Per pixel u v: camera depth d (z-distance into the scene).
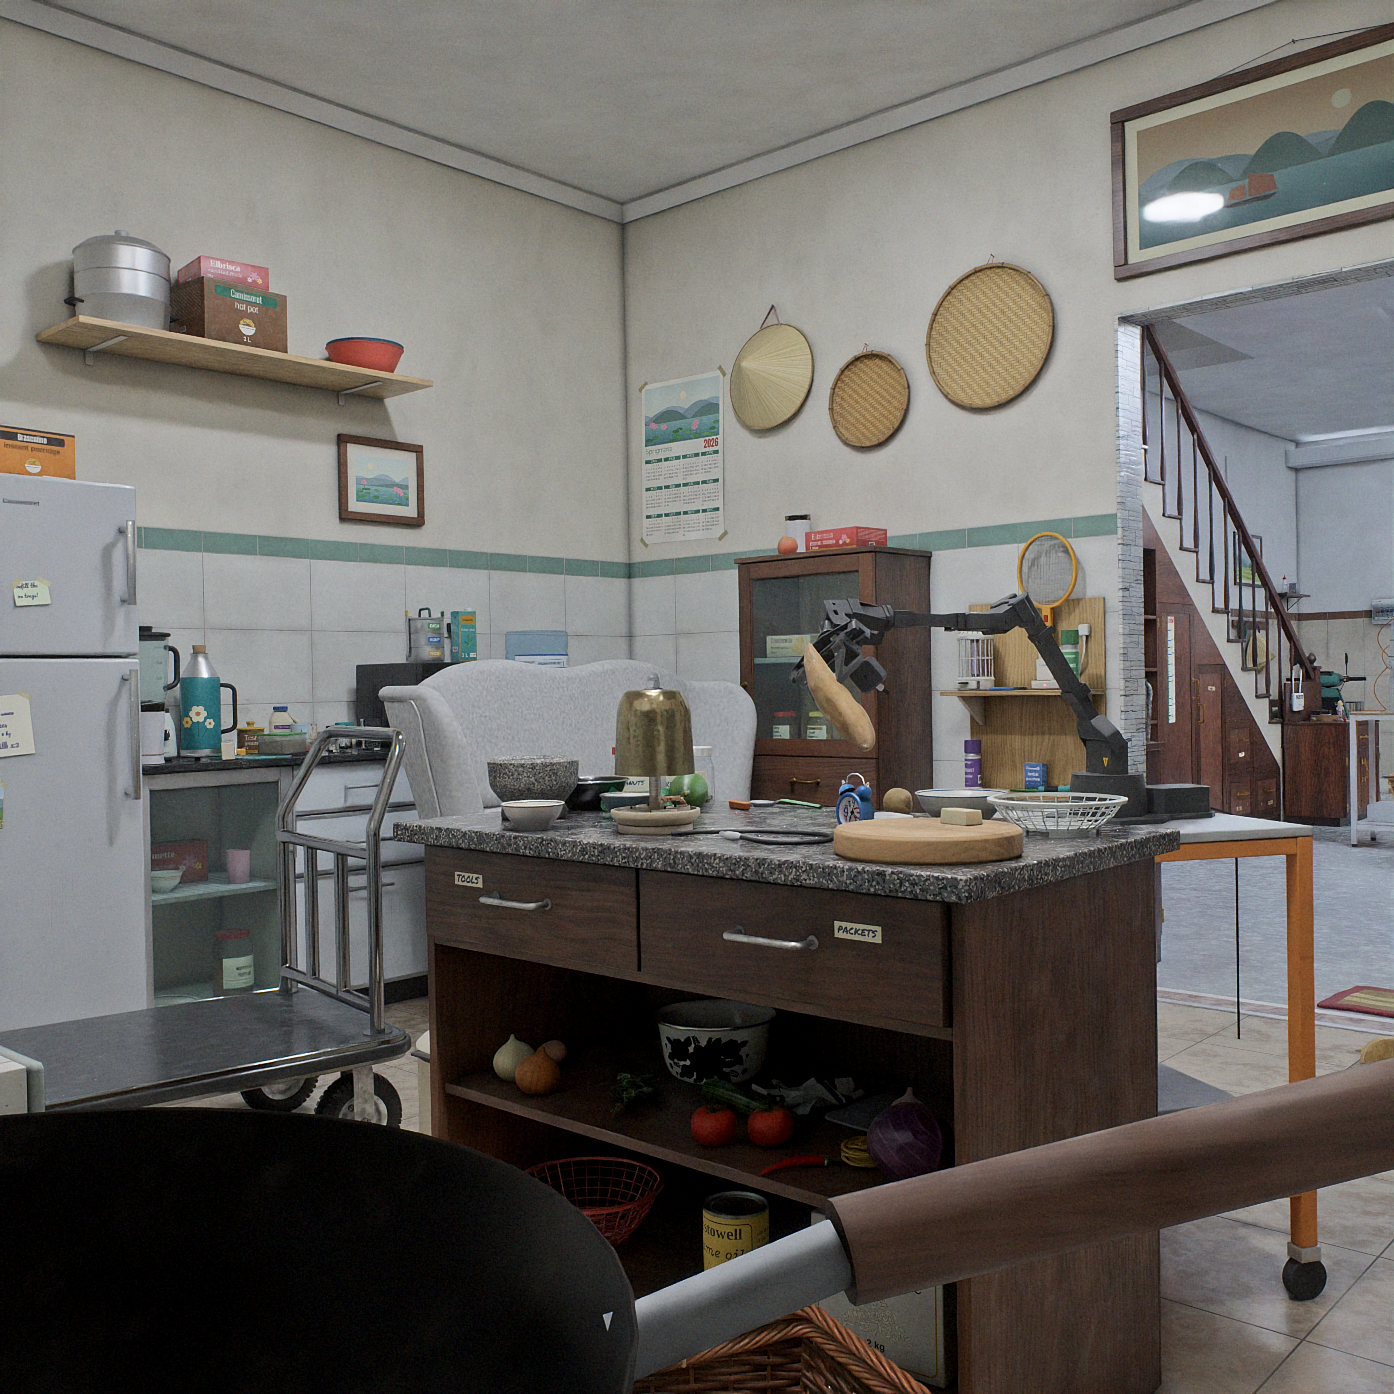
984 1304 1.613
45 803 3.413
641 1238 2.257
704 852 1.803
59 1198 0.396
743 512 5.451
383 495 4.936
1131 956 1.918
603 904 1.970
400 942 4.429
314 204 4.748
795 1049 2.408
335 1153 0.392
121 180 4.238
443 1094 2.288
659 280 5.738
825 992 1.702
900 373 4.896
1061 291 4.504
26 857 3.378
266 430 4.605
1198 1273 2.356
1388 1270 2.352
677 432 5.681
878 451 5.007
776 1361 1.692
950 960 1.650
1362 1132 0.299
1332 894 6.325
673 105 4.817
